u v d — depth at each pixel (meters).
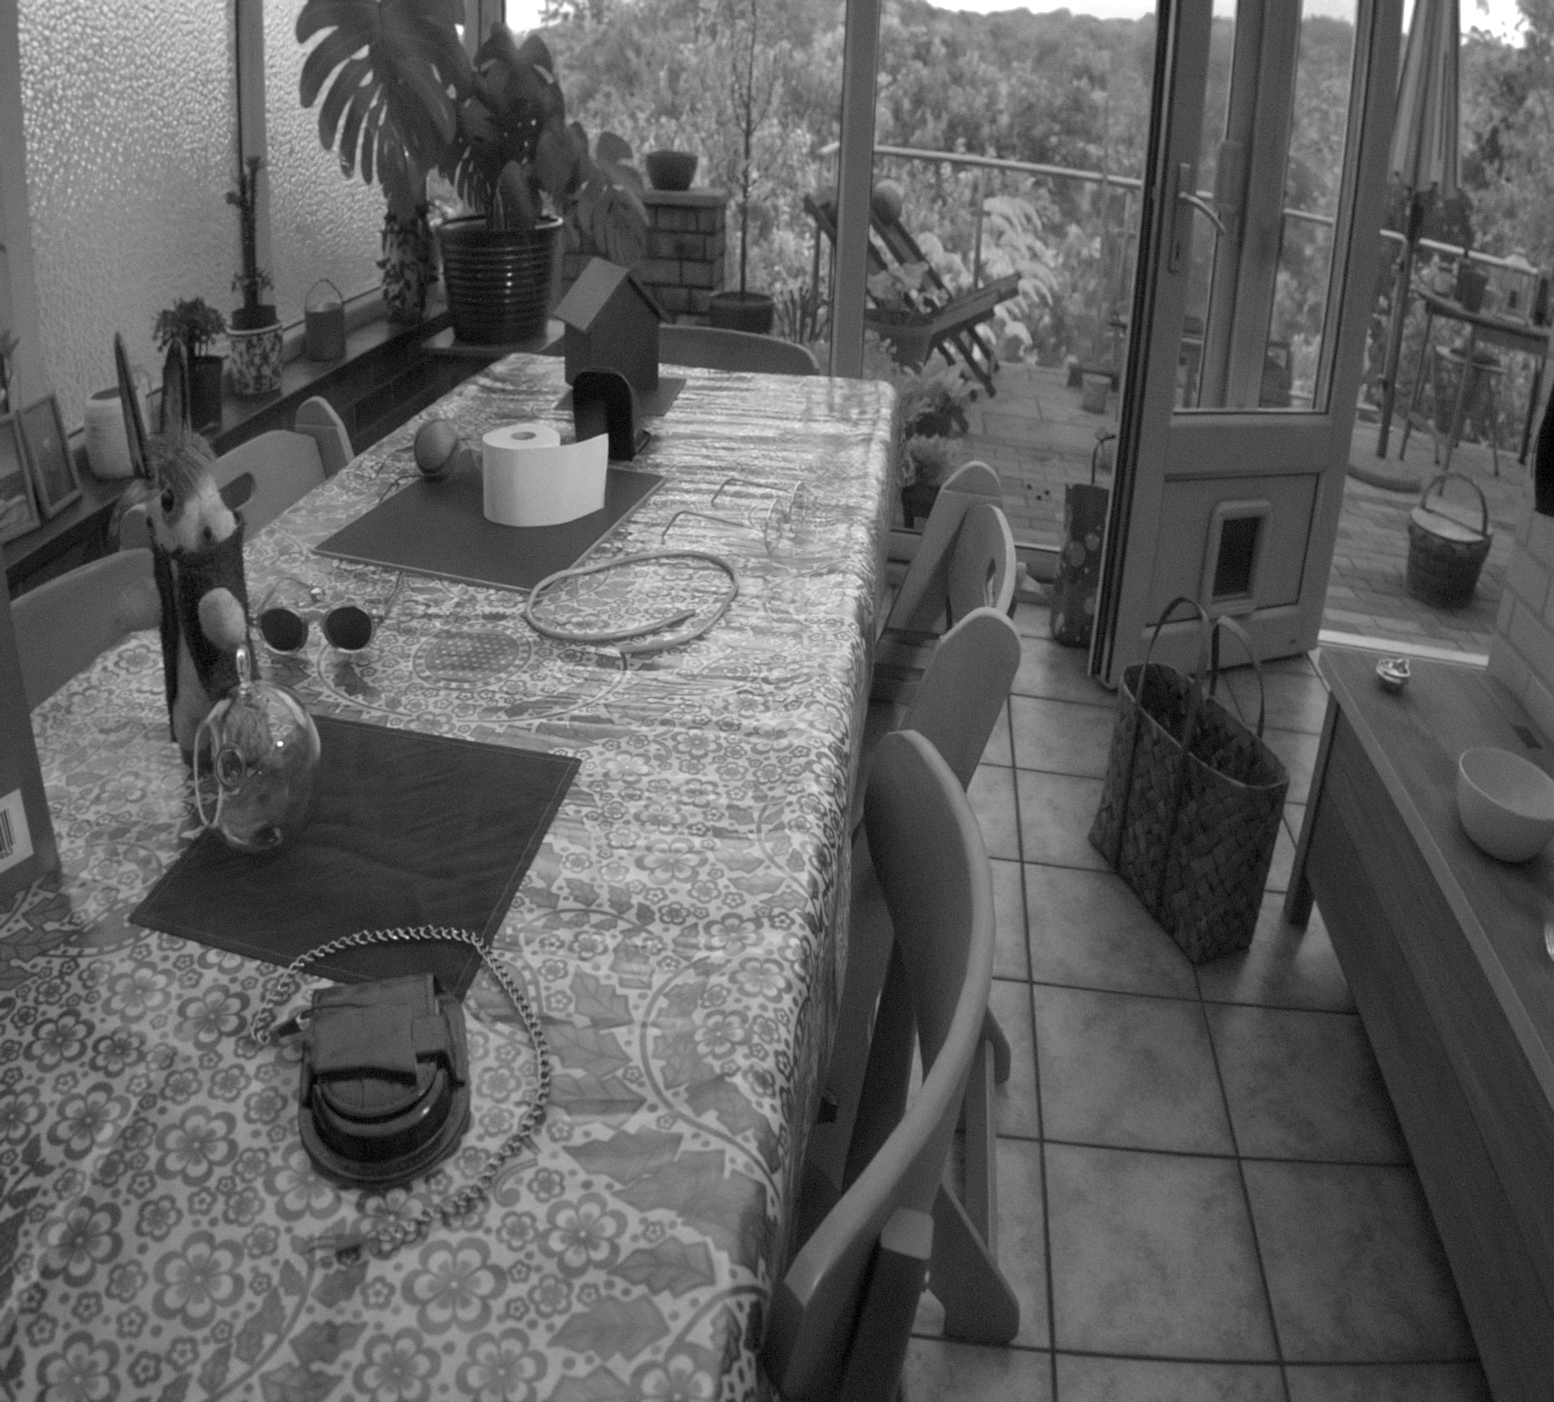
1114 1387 1.287
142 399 1.853
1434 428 4.928
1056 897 2.147
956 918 0.728
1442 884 1.402
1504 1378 1.099
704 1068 0.604
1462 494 4.900
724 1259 0.499
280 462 1.475
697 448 1.560
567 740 0.892
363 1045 0.553
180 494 0.727
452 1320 0.465
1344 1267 1.423
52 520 1.664
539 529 1.259
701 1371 0.451
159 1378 0.411
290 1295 0.460
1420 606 3.594
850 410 1.779
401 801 0.801
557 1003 0.645
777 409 1.756
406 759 0.849
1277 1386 1.274
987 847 2.277
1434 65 4.236
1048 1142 1.638
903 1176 0.514
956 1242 1.291
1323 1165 1.585
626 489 1.387
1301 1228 1.486
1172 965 1.987
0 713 0.632
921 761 0.829
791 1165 0.651
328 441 1.546
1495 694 1.864
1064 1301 1.397
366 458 1.437
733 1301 0.485
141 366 1.876
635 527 1.292
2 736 0.636
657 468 1.477
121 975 0.615
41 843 0.675
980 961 0.634
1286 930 2.080
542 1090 0.580
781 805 0.828
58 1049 0.556
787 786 0.847
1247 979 1.956
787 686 0.986
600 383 1.439
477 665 0.988
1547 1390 1.003
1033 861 2.243
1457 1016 1.371
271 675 0.946
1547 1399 0.999
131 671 0.931
